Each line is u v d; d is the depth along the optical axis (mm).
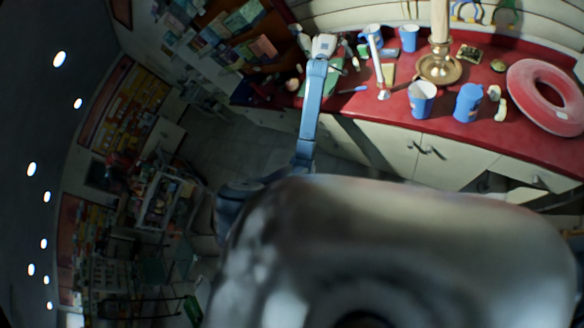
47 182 1493
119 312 1556
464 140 441
